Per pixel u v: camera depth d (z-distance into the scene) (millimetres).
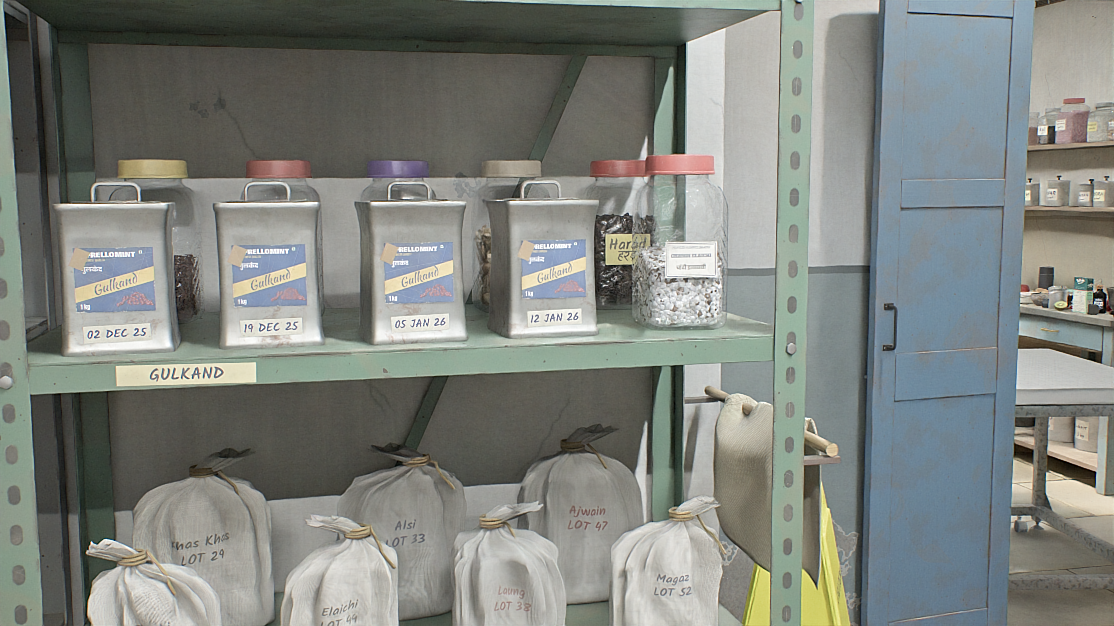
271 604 1409
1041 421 4645
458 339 1170
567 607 1470
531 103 1559
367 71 1502
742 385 3182
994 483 3318
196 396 1500
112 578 1153
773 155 3123
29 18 1352
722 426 1470
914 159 3105
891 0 3016
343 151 1507
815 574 1367
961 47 3115
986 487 3318
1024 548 4491
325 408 1541
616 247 1439
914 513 3241
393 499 1413
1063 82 6284
